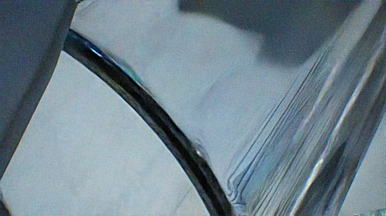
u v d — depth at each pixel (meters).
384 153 0.188
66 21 0.062
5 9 0.053
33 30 0.055
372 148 0.189
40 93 0.052
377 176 0.192
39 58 0.053
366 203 0.196
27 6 0.056
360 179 0.194
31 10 0.056
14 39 0.052
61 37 0.060
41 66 0.054
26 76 0.050
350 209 0.198
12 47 0.051
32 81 0.051
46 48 0.055
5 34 0.051
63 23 0.062
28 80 0.050
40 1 0.059
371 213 0.196
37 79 0.053
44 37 0.056
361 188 0.195
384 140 0.187
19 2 0.056
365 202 0.196
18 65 0.050
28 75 0.051
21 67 0.050
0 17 0.052
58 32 0.060
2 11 0.053
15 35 0.052
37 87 0.052
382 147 0.188
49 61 0.056
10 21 0.052
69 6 0.065
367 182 0.193
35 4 0.057
